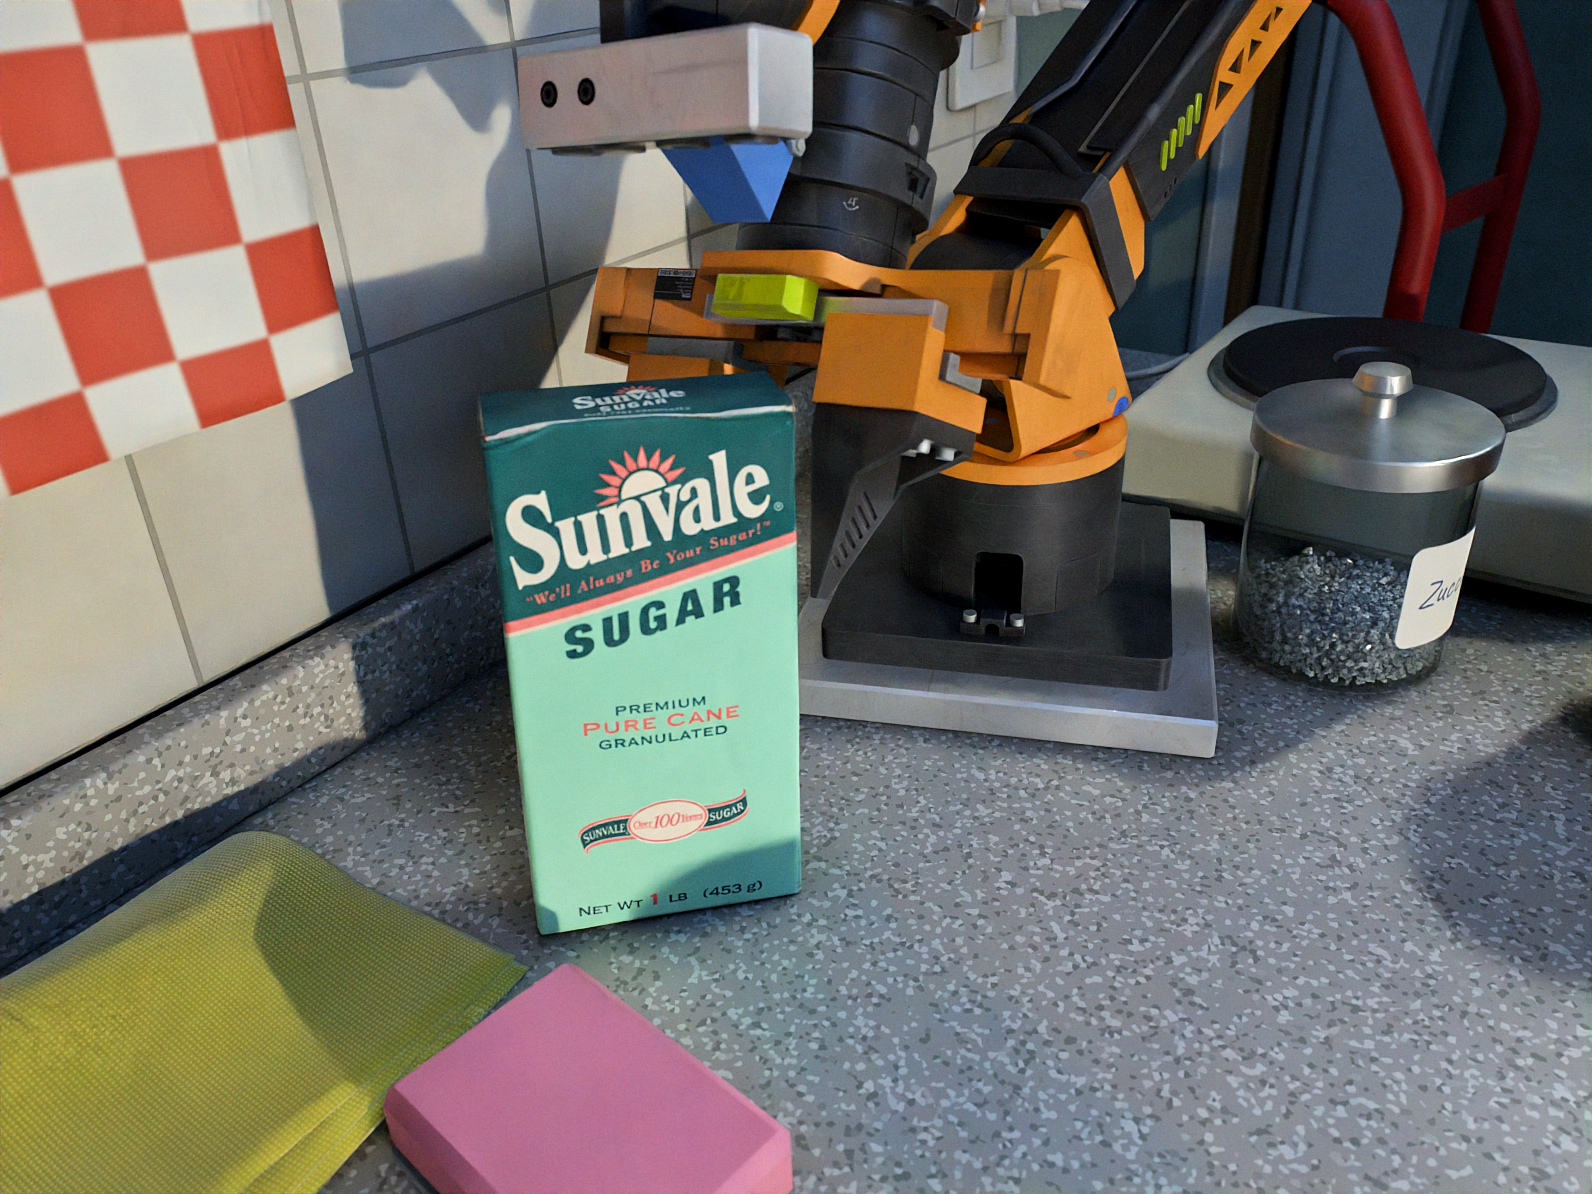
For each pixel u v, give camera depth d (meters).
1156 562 0.574
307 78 0.459
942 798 0.487
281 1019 0.393
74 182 0.328
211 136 0.348
